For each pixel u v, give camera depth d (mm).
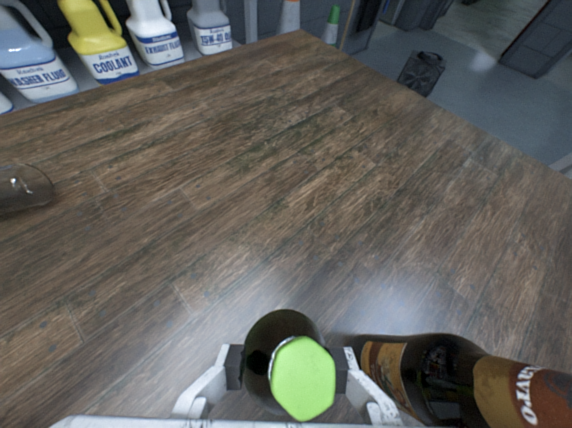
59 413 230
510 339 314
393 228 392
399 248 372
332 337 293
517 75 2443
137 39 768
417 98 631
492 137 568
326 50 732
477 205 441
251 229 363
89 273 304
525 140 1802
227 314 294
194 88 549
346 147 492
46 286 290
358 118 553
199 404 97
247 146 462
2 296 280
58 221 338
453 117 598
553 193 481
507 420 104
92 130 442
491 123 1884
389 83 660
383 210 411
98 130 444
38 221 334
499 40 2967
